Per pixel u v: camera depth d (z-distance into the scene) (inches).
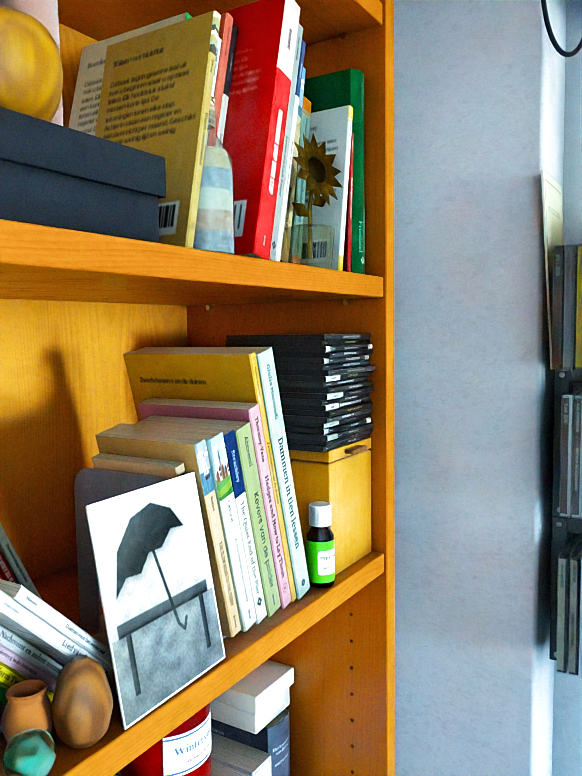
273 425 22.88
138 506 18.04
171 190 19.47
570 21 30.87
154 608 18.05
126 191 16.88
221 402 22.87
